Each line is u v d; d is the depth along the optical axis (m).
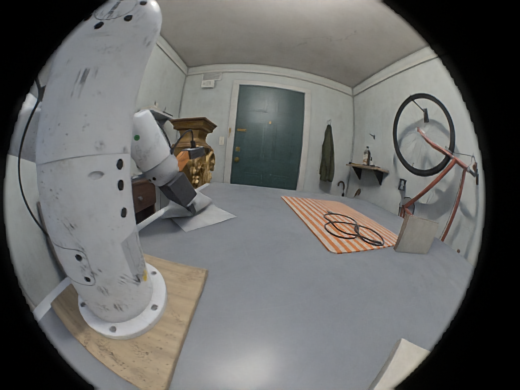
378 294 0.136
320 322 0.119
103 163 0.062
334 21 0.416
